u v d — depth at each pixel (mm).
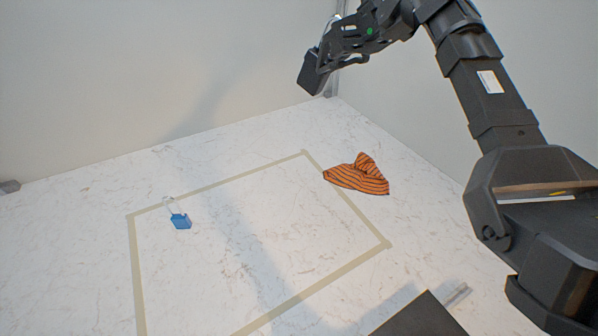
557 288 133
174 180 758
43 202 695
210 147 874
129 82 723
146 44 688
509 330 476
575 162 184
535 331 475
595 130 463
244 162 818
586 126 472
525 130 202
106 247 597
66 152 751
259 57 876
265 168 797
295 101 1081
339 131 946
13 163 701
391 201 702
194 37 737
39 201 697
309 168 798
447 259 579
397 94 839
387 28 333
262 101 995
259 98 979
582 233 140
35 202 695
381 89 894
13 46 565
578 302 132
